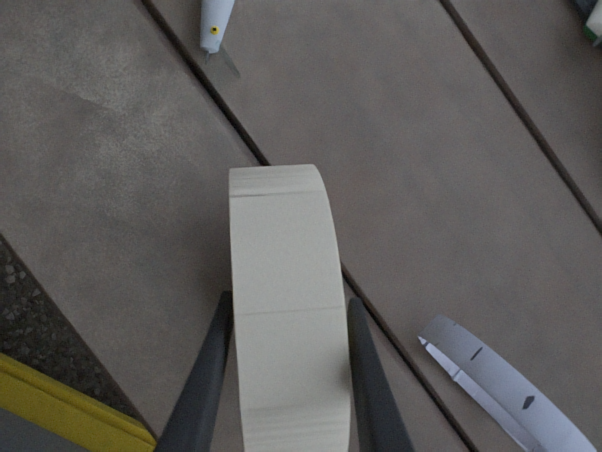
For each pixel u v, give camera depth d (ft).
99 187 0.766
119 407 3.512
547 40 0.834
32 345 3.459
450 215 0.819
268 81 0.791
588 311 0.841
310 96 0.798
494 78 0.837
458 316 0.820
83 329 0.764
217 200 0.783
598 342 0.842
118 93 0.768
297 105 0.796
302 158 0.796
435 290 0.816
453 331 0.636
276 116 0.793
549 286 0.834
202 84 0.846
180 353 0.778
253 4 0.789
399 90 0.811
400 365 0.814
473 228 0.822
